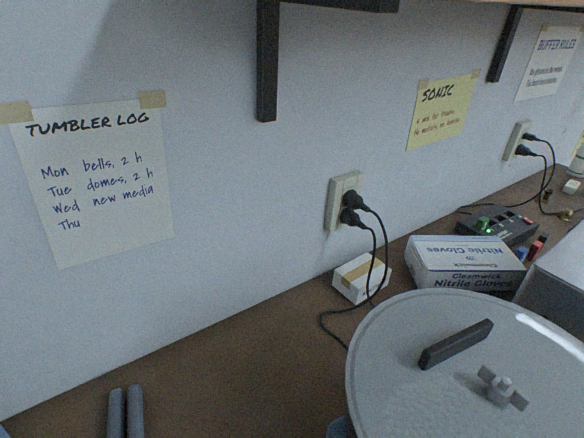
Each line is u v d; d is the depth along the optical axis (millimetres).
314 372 583
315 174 628
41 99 350
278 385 562
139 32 371
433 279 722
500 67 770
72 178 401
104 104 383
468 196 1046
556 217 1024
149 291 542
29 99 344
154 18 372
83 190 414
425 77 672
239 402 536
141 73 391
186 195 499
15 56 323
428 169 840
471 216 933
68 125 373
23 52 325
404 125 706
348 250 808
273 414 523
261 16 420
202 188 509
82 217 428
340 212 687
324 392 555
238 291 660
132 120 408
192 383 558
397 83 636
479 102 828
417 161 796
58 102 359
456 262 733
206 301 624
